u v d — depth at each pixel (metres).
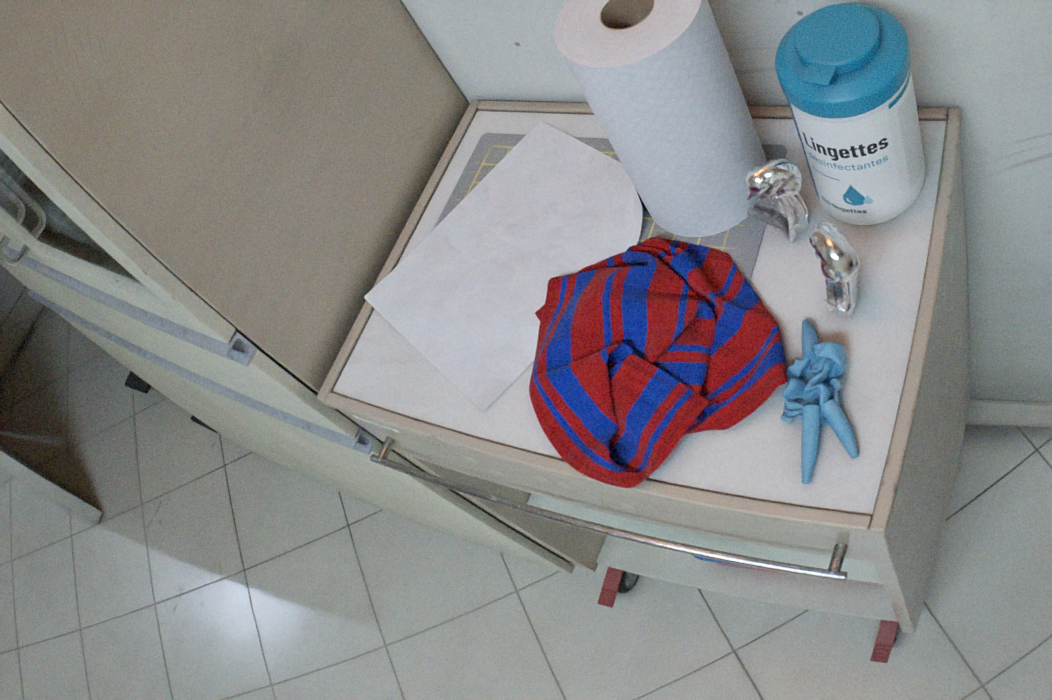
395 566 1.490
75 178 0.623
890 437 0.596
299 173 0.844
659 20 0.681
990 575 1.086
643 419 0.673
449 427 0.753
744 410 0.650
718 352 0.707
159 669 1.409
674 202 0.772
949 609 1.074
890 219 0.737
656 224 0.835
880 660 1.007
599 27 0.702
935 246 0.694
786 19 0.796
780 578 1.140
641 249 0.794
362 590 1.466
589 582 1.350
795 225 0.744
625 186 0.883
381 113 0.951
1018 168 0.823
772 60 0.842
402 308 0.874
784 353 0.687
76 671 1.432
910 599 0.834
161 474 1.842
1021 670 0.939
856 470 0.587
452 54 1.026
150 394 2.060
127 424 2.005
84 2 0.635
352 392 0.820
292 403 0.865
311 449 1.144
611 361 0.727
